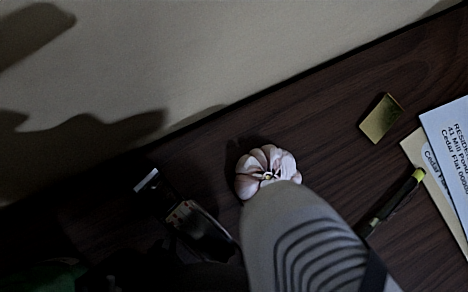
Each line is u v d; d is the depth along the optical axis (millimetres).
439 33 444
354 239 113
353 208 376
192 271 156
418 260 382
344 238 109
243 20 188
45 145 214
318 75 395
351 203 377
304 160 374
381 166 392
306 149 376
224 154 358
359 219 375
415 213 391
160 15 143
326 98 392
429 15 454
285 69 346
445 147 407
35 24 109
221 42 203
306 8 216
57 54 131
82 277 198
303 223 107
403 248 380
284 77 380
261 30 215
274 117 375
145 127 293
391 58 420
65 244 313
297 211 103
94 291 191
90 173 350
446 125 413
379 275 108
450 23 451
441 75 432
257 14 190
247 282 152
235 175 356
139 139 321
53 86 152
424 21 481
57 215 316
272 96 379
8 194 270
